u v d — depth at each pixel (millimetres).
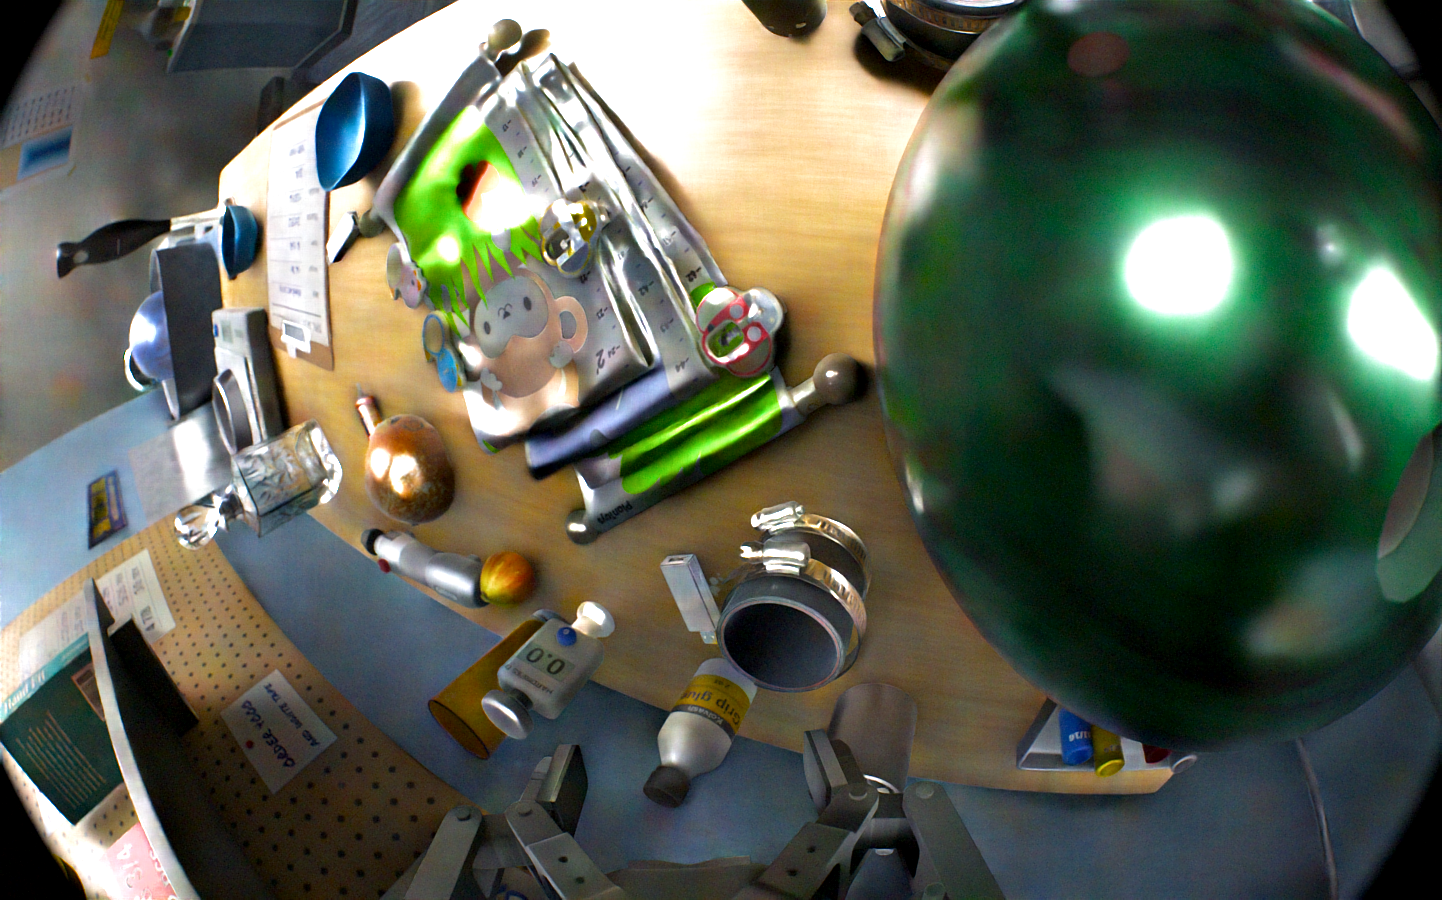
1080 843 264
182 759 187
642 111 258
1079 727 253
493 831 106
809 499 305
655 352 295
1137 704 57
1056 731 290
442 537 474
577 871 86
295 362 512
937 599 296
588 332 305
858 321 260
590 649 366
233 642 369
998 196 62
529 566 418
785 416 260
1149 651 51
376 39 1308
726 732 320
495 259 316
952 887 73
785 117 234
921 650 313
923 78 200
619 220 276
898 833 108
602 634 408
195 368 672
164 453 745
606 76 256
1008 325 64
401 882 214
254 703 310
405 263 349
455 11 268
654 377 294
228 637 372
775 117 235
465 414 394
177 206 1132
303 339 476
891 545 296
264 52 1104
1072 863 247
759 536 327
